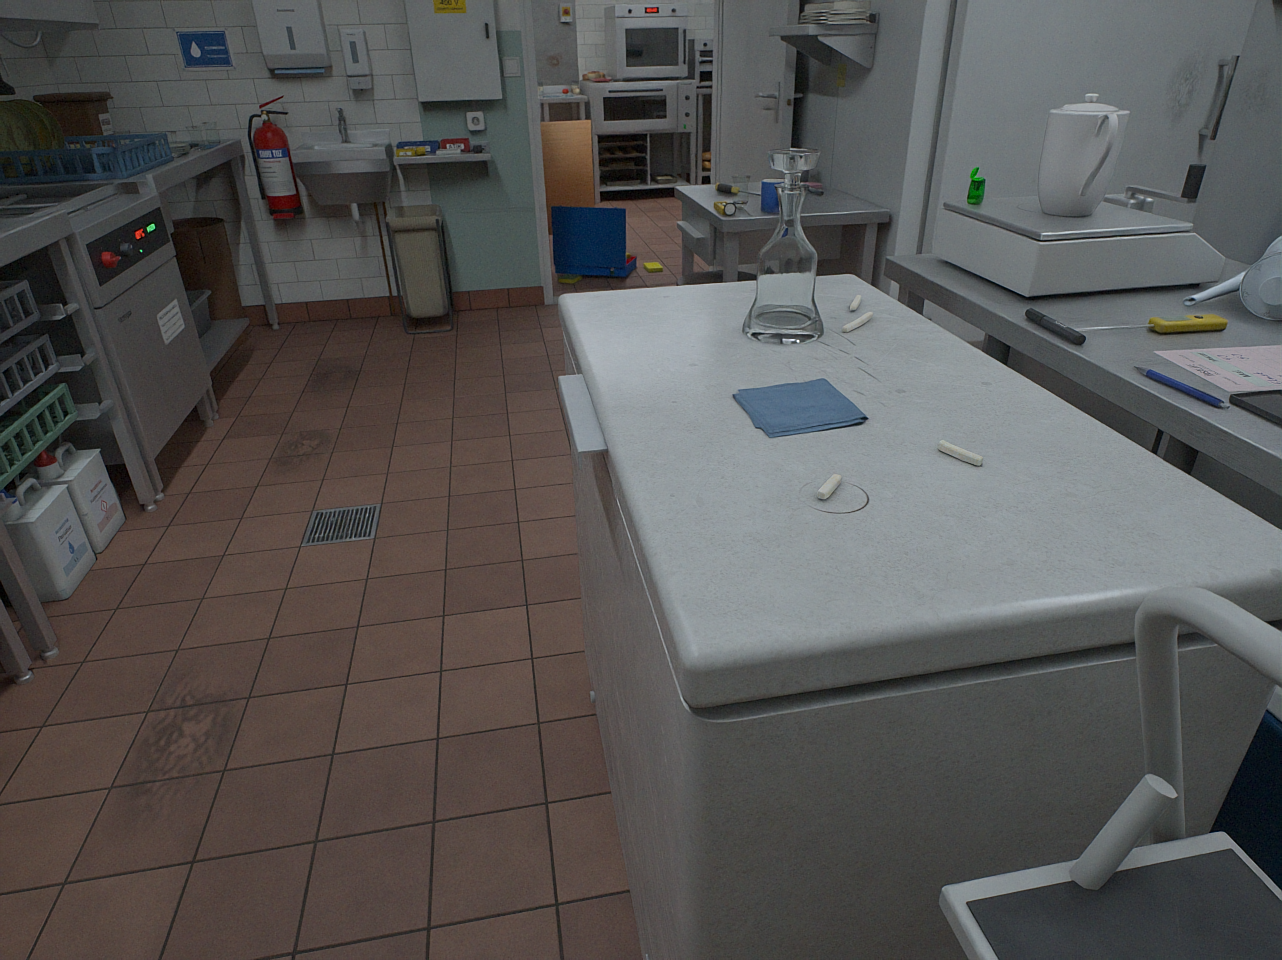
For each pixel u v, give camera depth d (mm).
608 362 1123
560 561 2205
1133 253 1331
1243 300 1246
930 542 708
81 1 2358
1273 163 2810
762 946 762
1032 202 1526
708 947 750
